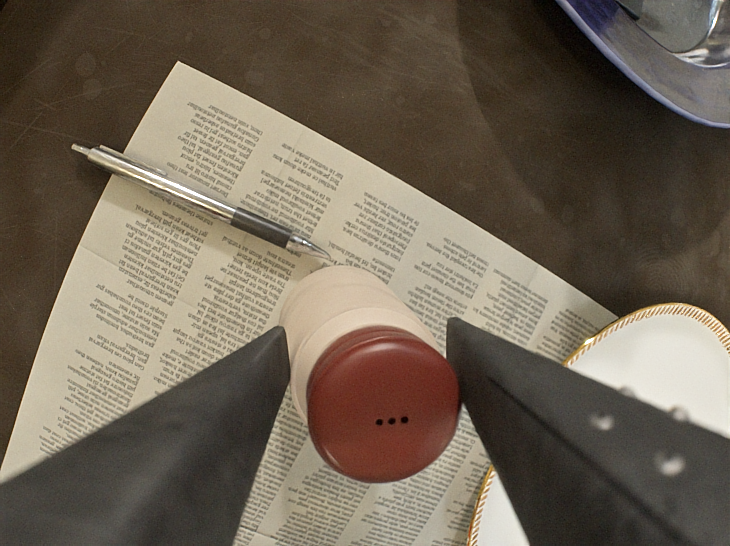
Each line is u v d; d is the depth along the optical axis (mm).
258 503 190
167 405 59
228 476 56
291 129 183
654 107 222
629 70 165
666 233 229
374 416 84
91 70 163
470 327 98
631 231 223
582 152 213
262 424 78
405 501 205
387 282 195
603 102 214
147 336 176
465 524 213
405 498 205
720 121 179
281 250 185
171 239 176
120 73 166
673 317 218
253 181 181
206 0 171
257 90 179
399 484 204
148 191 172
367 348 85
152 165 172
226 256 181
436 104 195
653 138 223
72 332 169
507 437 62
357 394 83
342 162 188
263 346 91
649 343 221
